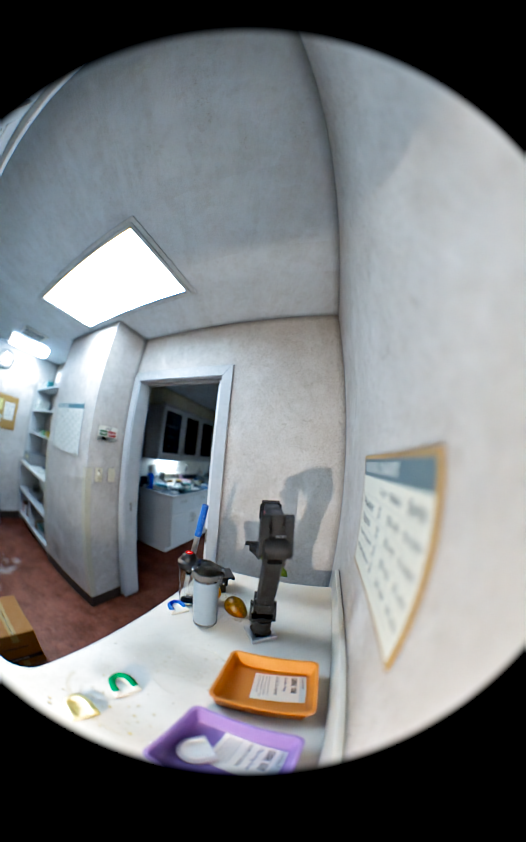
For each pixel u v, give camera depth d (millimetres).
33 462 1865
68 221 586
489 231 55
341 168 351
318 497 1085
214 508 1238
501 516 65
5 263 650
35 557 1150
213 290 1220
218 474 1289
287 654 328
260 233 799
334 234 738
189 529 2847
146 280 1117
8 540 1103
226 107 244
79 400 1473
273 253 910
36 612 546
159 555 2248
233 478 1270
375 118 88
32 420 2144
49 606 684
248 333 1504
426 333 205
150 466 3012
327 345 1293
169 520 2480
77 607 844
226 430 1348
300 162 440
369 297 468
